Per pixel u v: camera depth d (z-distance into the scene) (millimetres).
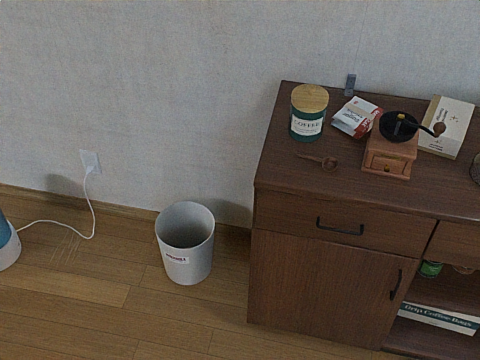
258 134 1866
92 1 1634
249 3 1521
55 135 2108
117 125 1991
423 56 1521
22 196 2446
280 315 1846
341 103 1591
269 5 1511
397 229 1401
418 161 1439
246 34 1593
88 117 1995
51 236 2304
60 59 1825
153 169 2124
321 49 1573
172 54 1705
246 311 2078
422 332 1904
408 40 1496
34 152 2212
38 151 2202
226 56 1664
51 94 1953
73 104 1964
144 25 1652
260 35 1585
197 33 1629
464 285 1714
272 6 1511
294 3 1491
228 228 2288
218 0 1536
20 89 1970
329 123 1535
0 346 1990
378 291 1616
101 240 2291
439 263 1672
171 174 2122
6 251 2144
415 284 1713
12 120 2101
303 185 1381
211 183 2107
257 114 1802
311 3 1480
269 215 1476
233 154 1964
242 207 2171
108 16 1659
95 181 2262
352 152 1459
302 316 1818
